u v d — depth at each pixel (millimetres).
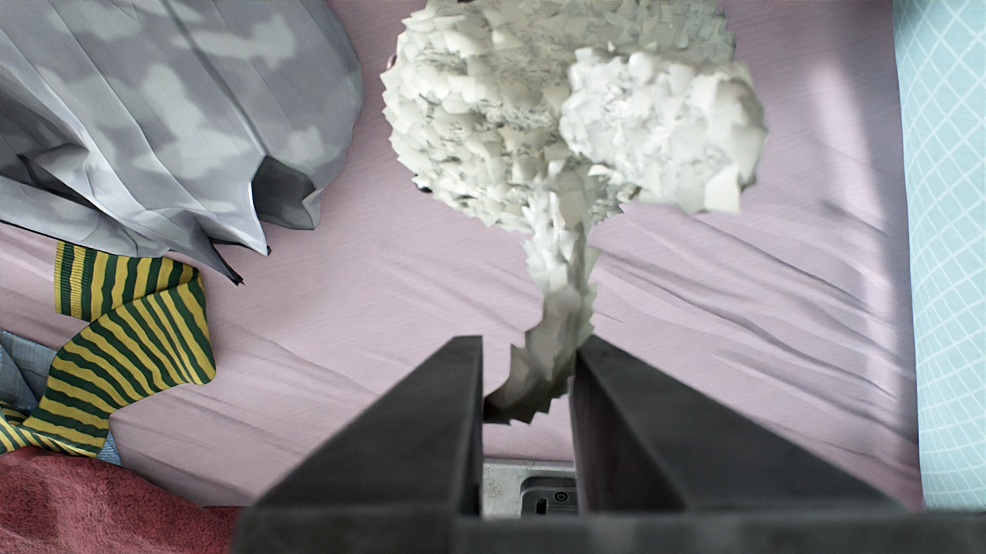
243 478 442
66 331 392
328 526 55
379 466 66
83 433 396
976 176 237
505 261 360
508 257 359
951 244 262
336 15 306
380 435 76
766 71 312
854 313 370
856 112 314
